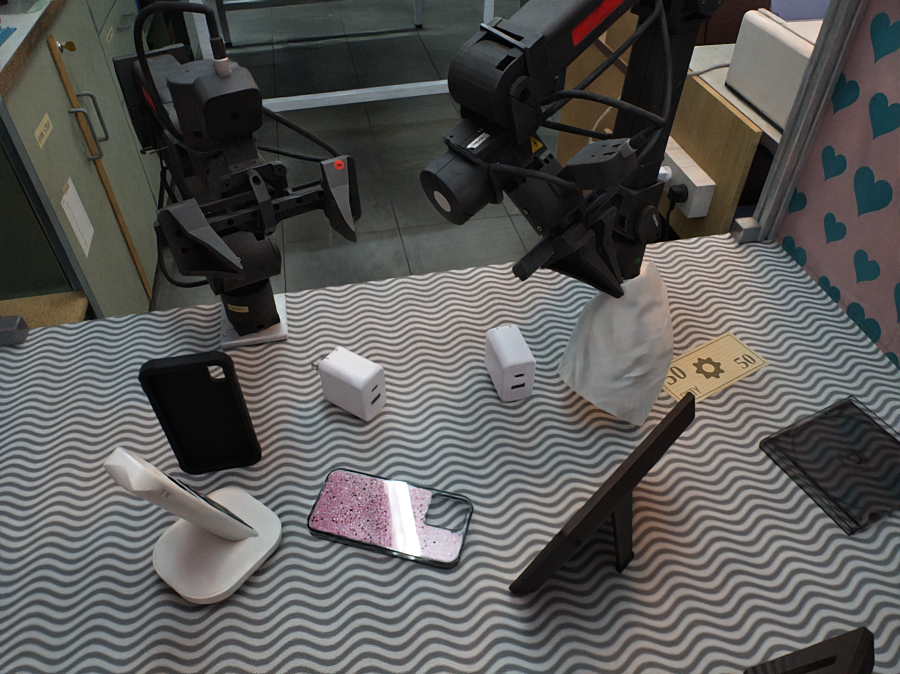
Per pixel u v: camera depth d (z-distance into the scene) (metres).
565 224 0.615
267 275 0.758
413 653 0.556
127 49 2.087
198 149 0.582
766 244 0.971
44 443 0.713
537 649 0.558
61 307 1.292
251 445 0.671
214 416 0.644
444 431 0.725
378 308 0.870
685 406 0.562
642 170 0.762
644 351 0.674
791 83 1.111
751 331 0.838
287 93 3.166
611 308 0.673
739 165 1.232
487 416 0.740
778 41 1.126
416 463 0.695
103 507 0.656
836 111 0.823
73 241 1.434
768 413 0.742
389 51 3.542
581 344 0.708
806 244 0.915
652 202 0.813
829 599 0.587
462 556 0.619
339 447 0.709
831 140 0.839
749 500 0.661
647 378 0.688
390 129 2.895
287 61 3.450
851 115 0.801
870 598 0.587
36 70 1.355
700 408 0.747
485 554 0.621
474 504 0.659
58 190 1.390
